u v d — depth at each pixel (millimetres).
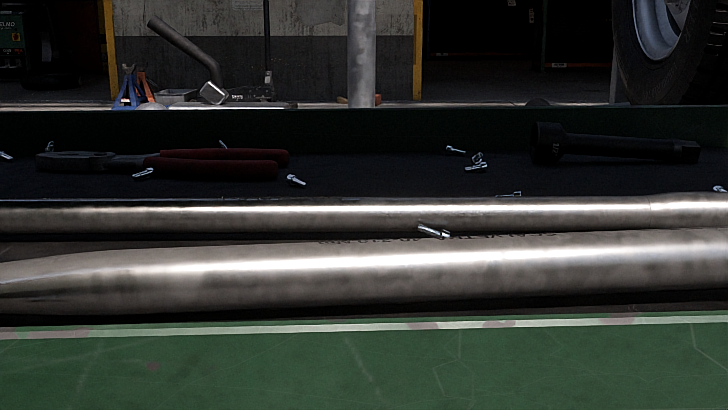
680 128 648
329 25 5350
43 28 7246
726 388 205
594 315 201
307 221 382
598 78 7210
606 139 580
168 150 571
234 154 573
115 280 276
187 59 5422
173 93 5294
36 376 193
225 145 601
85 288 274
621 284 293
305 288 282
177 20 5358
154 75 5452
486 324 197
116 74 5450
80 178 536
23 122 618
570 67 8621
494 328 197
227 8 5333
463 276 286
